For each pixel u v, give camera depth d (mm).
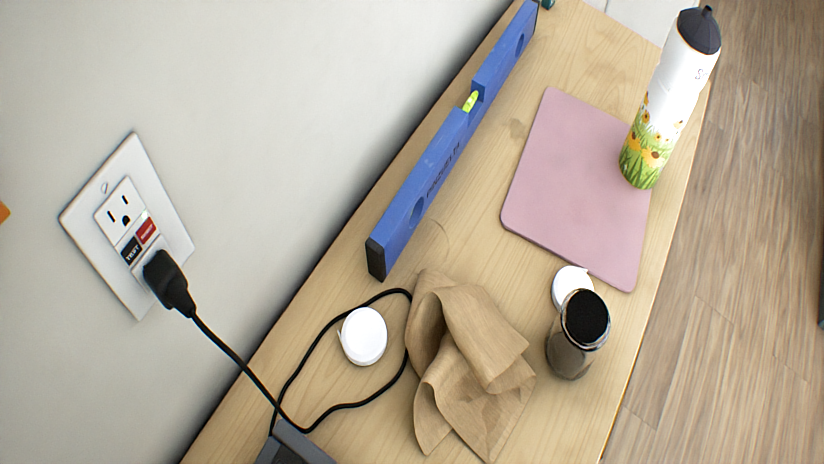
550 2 778
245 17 332
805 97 2022
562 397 488
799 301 1491
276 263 504
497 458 460
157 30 269
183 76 303
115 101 260
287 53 390
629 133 594
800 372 1365
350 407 473
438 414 472
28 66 202
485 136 652
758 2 2397
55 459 306
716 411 1319
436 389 444
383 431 471
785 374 1364
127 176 282
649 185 603
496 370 445
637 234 577
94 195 264
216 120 348
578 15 788
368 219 587
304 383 492
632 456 1270
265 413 476
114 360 335
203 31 303
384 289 544
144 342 362
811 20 2359
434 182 579
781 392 1336
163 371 397
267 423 471
